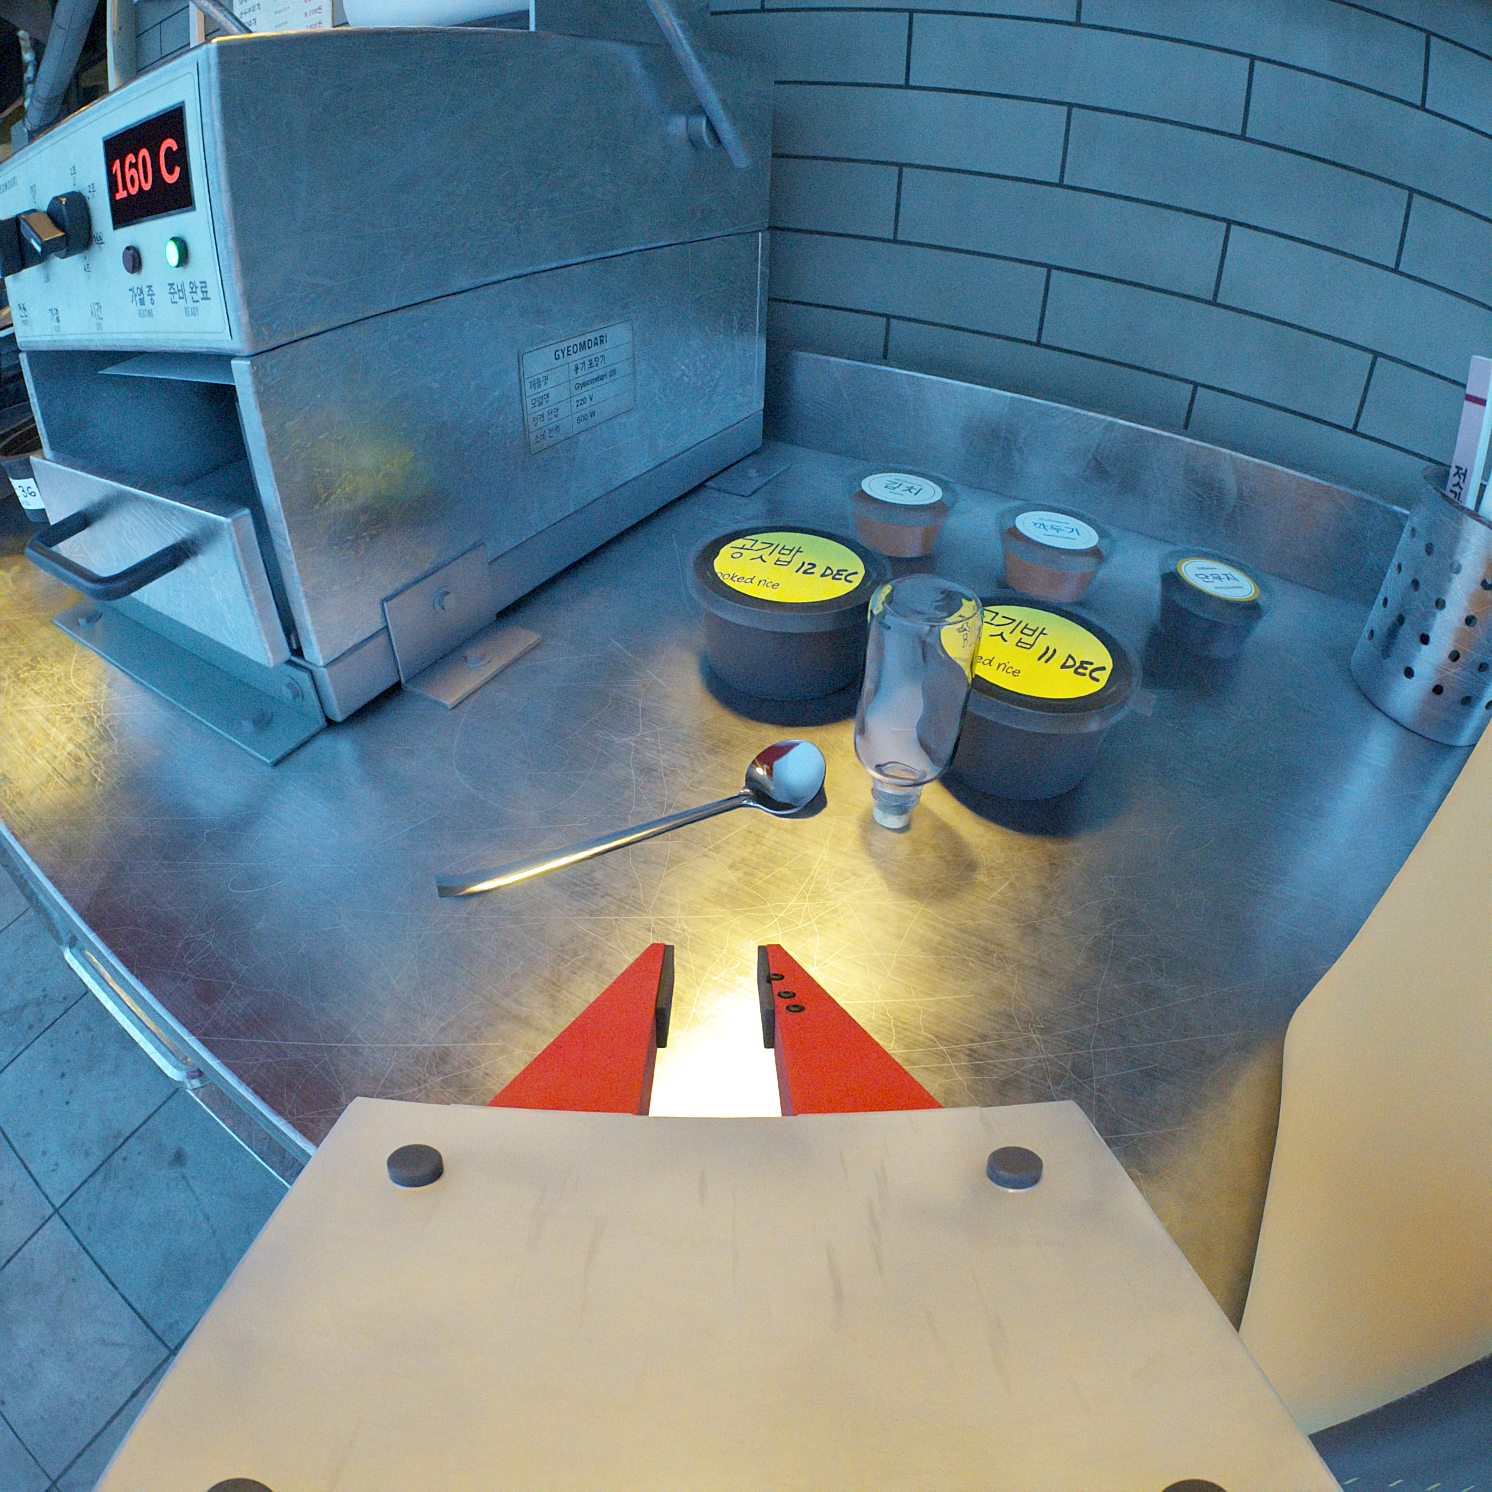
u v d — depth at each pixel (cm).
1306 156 41.0
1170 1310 6.0
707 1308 6.4
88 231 27.6
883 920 30.5
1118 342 55.1
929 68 49.8
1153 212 48.6
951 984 28.3
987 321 59.0
